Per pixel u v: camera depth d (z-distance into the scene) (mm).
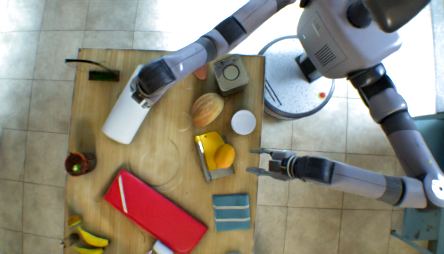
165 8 1765
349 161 1681
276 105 1452
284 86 1457
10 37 1783
